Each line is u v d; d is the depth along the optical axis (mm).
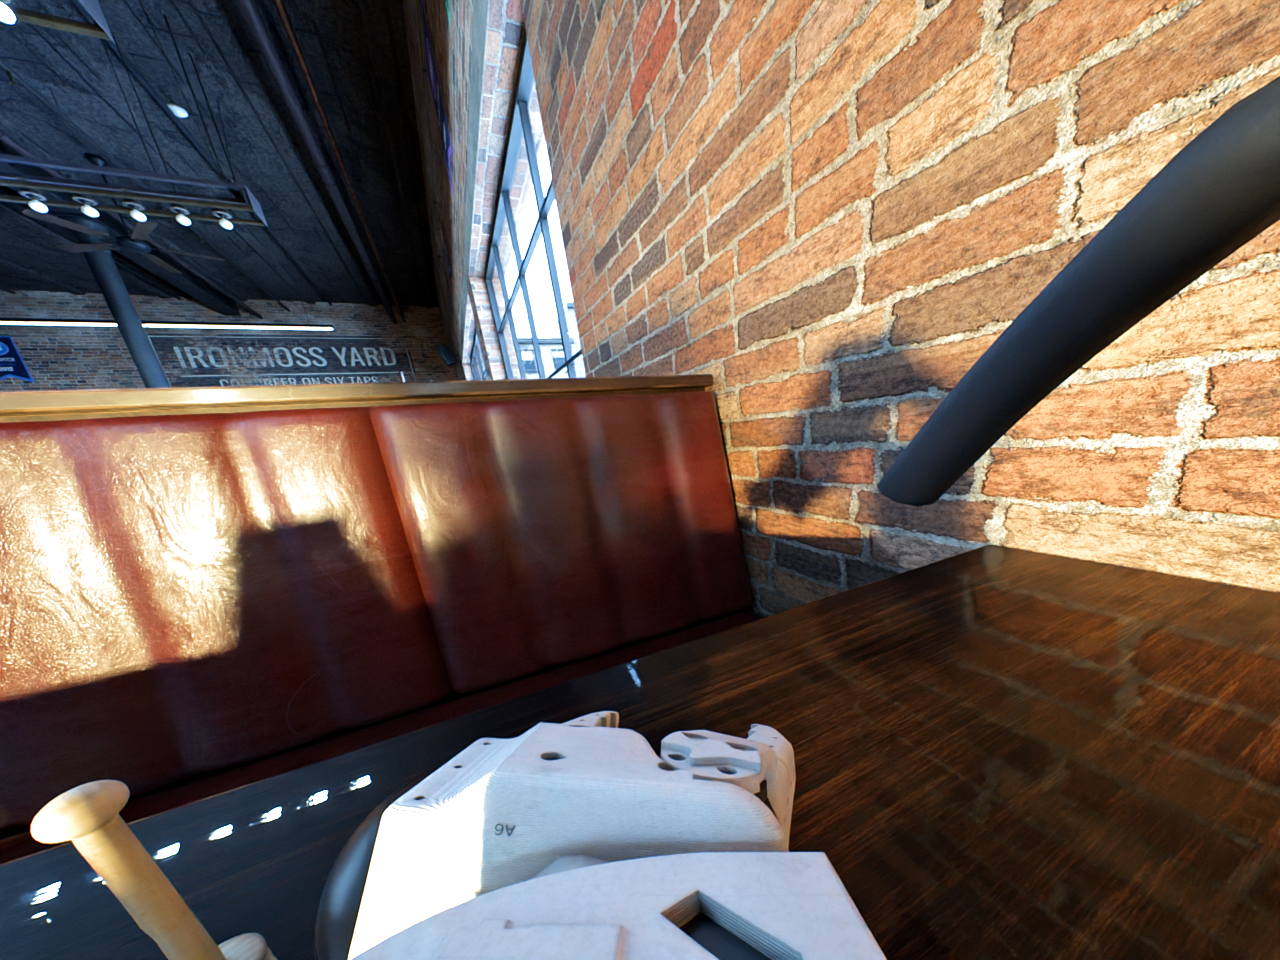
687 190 720
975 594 314
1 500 409
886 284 459
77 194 3097
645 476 693
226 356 8187
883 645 256
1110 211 303
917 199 412
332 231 5976
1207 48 254
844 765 170
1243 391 272
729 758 73
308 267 7073
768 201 573
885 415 497
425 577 575
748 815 58
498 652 607
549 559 632
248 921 131
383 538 545
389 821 63
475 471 587
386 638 549
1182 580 306
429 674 575
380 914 58
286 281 7437
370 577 539
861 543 574
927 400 450
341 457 520
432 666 579
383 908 59
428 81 2933
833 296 520
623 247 976
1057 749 168
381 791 178
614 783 62
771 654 257
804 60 479
